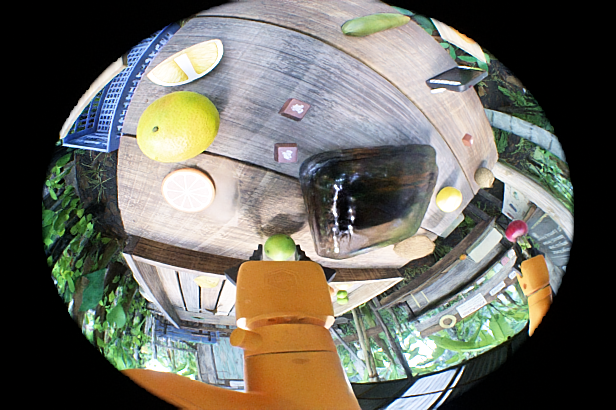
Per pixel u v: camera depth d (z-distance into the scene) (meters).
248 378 0.052
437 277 1.210
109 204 0.745
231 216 0.238
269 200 0.236
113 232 0.903
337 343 2.266
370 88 0.149
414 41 0.078
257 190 0.221
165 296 0.393
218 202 0.215
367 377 1.986
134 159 0.133
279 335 0.088
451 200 0.277
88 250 0.581
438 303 1.320
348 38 0.088
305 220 0.278
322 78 0.134
